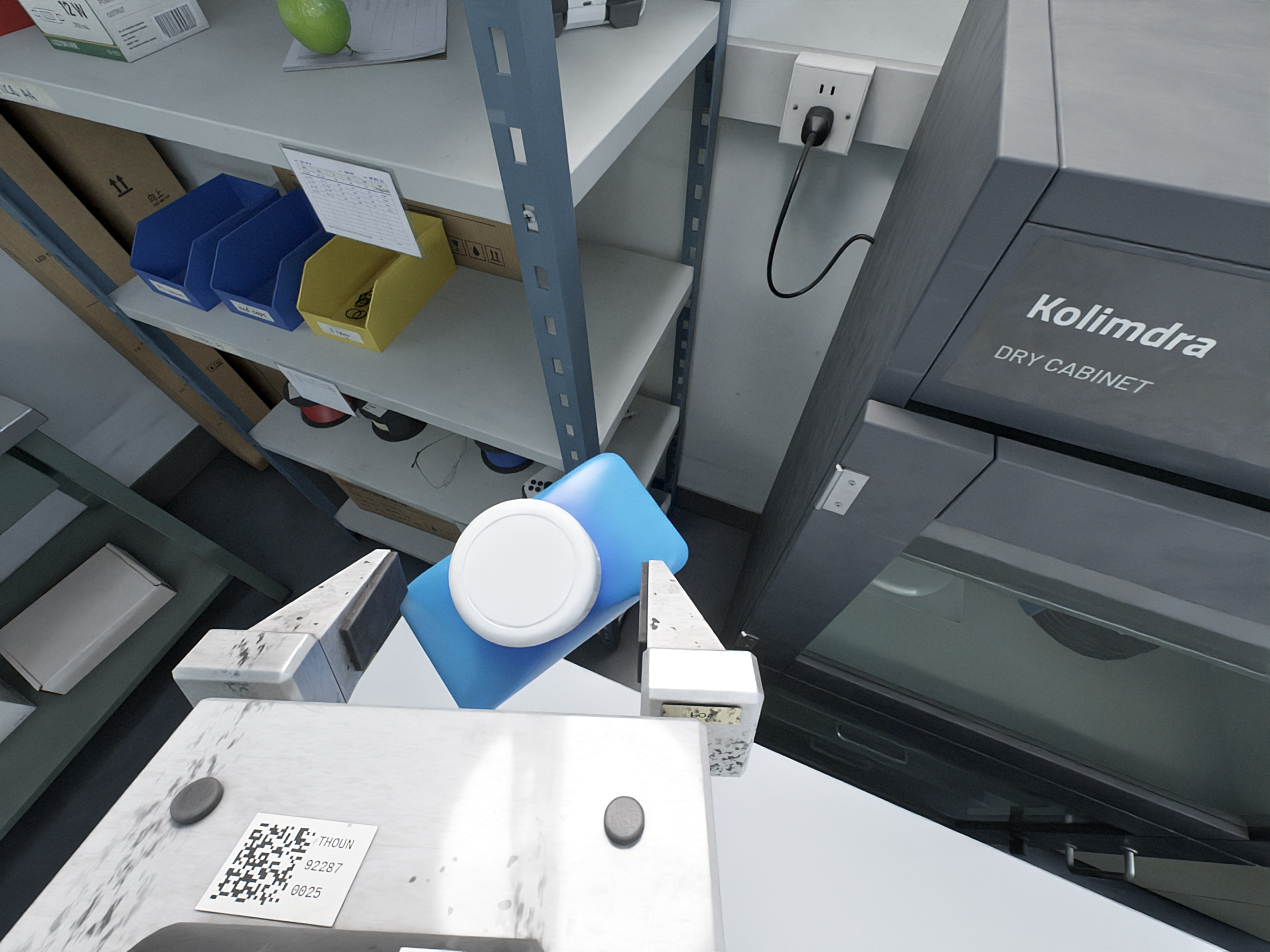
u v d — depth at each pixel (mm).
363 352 761
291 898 68
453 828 76
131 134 1106
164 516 1066
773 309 922
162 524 1067
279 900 68
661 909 68
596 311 809
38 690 1093
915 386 293
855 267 806
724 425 1222
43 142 1028
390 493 1048
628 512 153
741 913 409
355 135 415
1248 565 271
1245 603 292
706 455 1344
